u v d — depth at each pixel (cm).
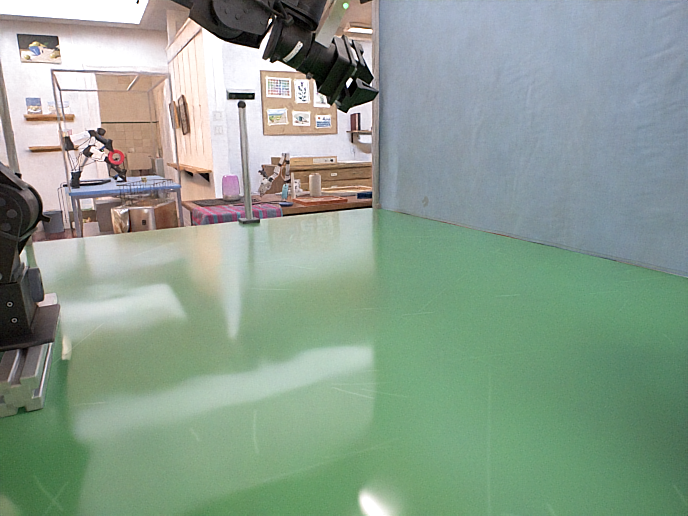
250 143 485.5
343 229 140.4
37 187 600.4
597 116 99.0
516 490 35.6
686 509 33.1
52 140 597.4
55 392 51.1
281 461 39.5
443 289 83.4
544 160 112.7
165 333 66.6
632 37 90.3
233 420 45.5
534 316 70.0
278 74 483.0
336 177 458.1
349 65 63.5
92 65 598.7
